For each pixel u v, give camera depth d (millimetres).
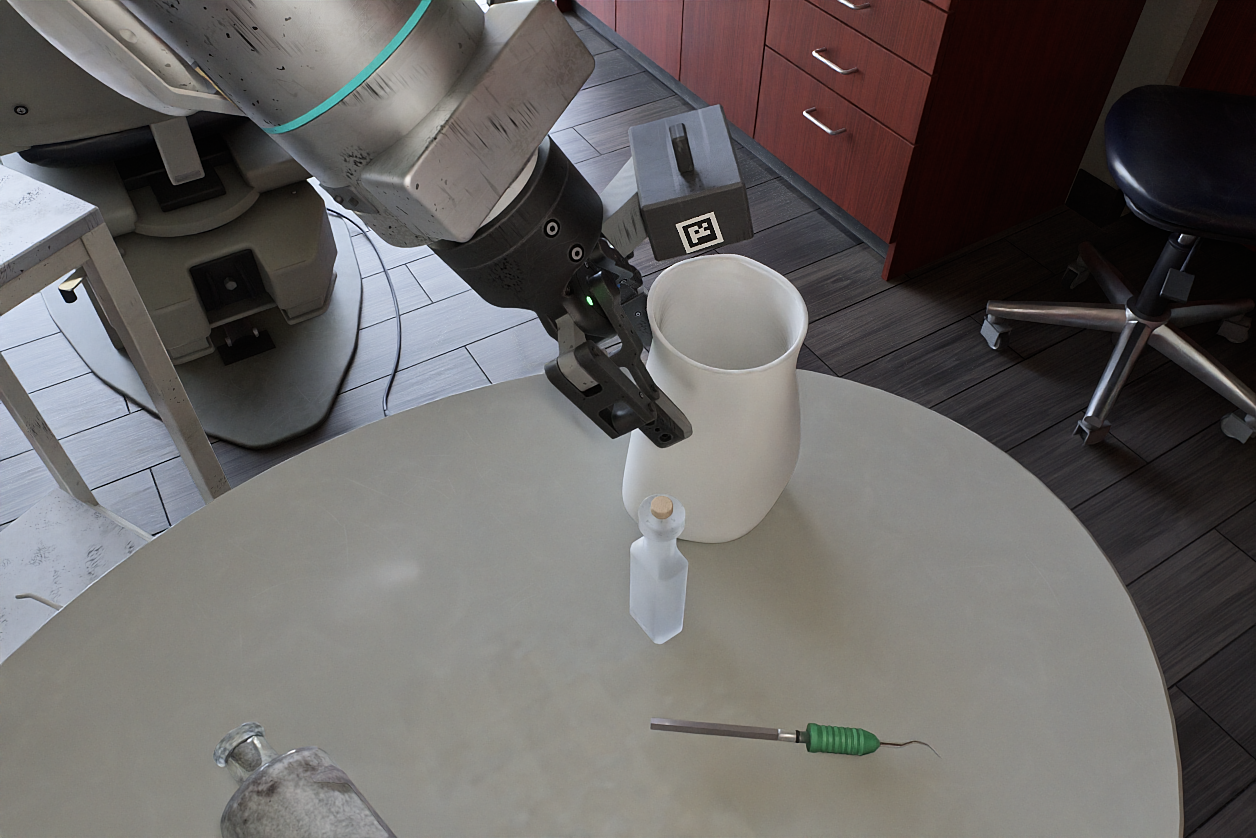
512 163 369
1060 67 1910
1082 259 2010
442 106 357
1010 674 532
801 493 617
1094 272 1955
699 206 415
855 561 582
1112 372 1725
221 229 1534
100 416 1789
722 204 416
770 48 2084
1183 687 1436
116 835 469
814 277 2083
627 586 568
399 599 561
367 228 2192
